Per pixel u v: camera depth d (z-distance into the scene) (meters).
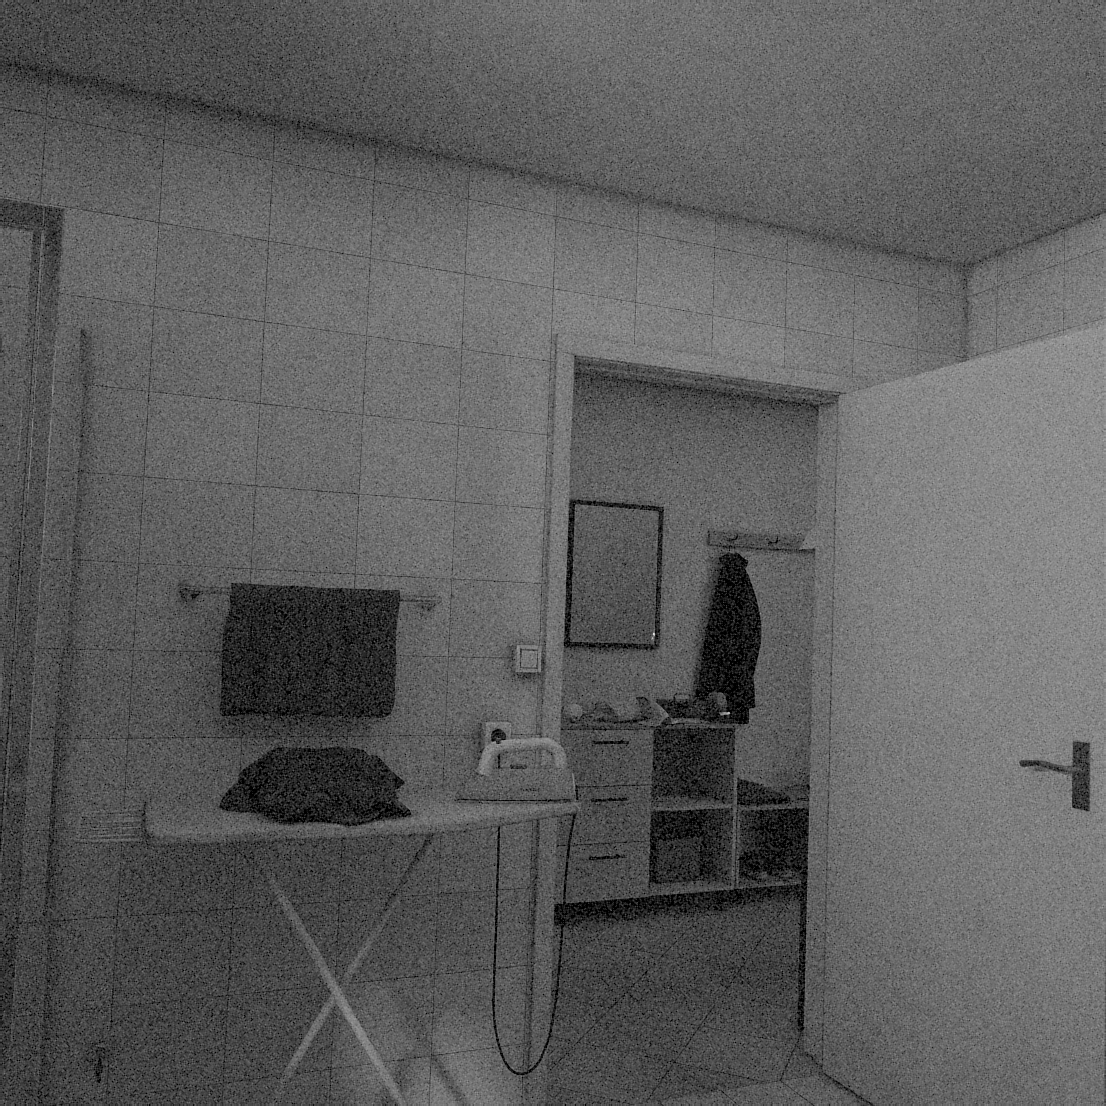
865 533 2.967
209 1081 2.371
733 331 2.985
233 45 2.174
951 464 2.683
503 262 2.720
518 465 2.715
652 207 2.897
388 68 2.243
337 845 2.501
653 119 2.427
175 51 2.206
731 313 2.984
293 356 2.503
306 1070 2.454
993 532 2.545
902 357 3.218
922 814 2.706
